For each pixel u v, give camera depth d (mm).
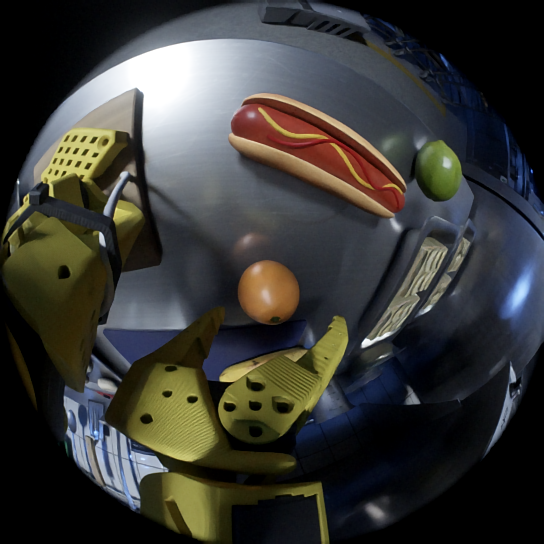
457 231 155
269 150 70
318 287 189
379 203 112
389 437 265
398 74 393
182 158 81
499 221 136
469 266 260
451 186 85
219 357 222
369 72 447
